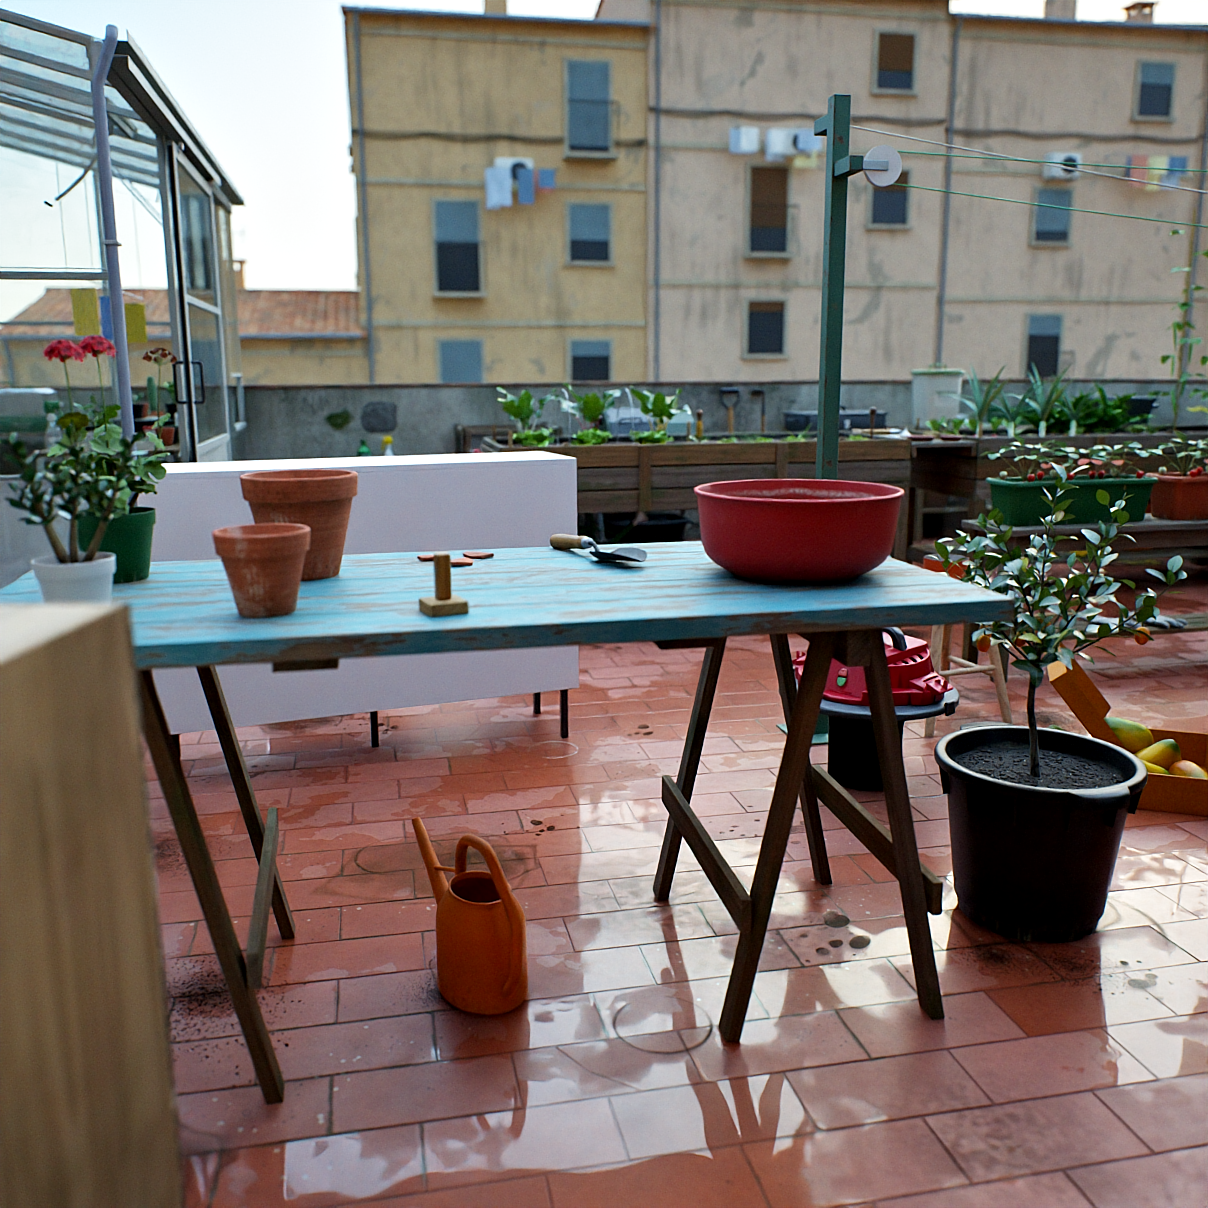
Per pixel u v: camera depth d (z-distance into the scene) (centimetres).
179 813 158.0
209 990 201.2
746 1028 188.5
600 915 228.1
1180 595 547.1
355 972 206.9
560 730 339.9
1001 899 216.0
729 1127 163.8
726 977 204.3
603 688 392.4
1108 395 714.4
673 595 175.6
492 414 706.6
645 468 480.5
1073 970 206.1
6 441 148.9
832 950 213.8
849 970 206.6
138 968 105.0
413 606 168.6
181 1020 192.0
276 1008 195.4
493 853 191.7
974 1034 186.4
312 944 217.2
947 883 241.3
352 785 301.2
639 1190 151.3
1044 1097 170.3
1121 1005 194.6
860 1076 175.5
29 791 85.7
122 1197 101.5
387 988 201.6
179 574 197.2
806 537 176.0
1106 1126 163.5
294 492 183.1
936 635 338.5
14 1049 83.5
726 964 208.9
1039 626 196.7
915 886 184.9
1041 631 202.5
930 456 556.9
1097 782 218.5
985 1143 160.1
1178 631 408.1
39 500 151.4
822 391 320.2
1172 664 419.4
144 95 376.0
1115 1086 172.8
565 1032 187.7
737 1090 172.3
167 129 428.0
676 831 232.4
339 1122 165.5
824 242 314.1
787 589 179.9
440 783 302.3
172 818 157.9
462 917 192.0
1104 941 216.4
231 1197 150.5
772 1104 168.9
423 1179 153.7
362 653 152.2
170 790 157.1
